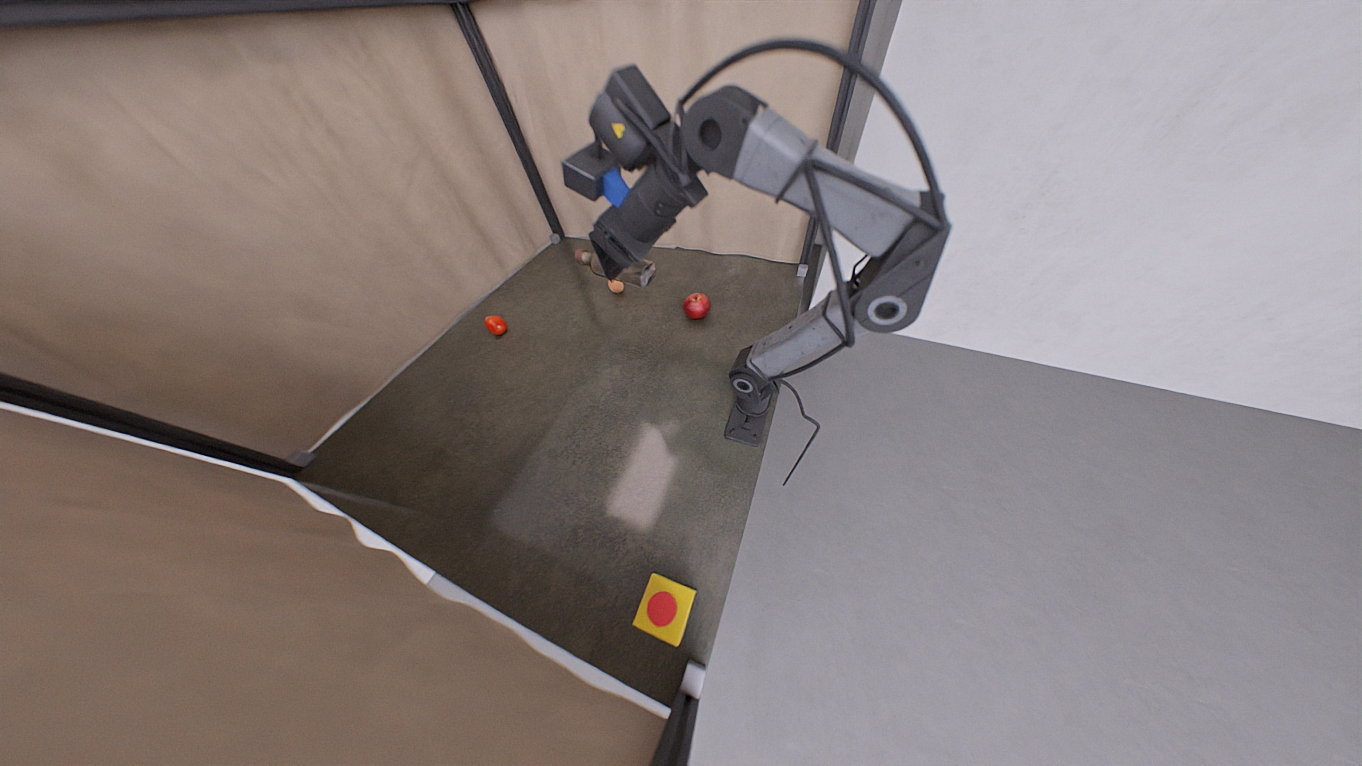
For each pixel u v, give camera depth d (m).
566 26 0.650
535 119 0.847
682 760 0.220
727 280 0.905
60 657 0.139
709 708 0.855
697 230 0.970
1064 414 1.351
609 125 0.280
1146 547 1.008
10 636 0.136
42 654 0.137
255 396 0.544
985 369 1.540
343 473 0.591
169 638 0.175
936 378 1.526
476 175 0.819
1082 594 0.945
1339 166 0.744
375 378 0.717
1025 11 0.754
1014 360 1.564
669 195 0.314
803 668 0.897
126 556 0.230
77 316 0.374
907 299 0.284
